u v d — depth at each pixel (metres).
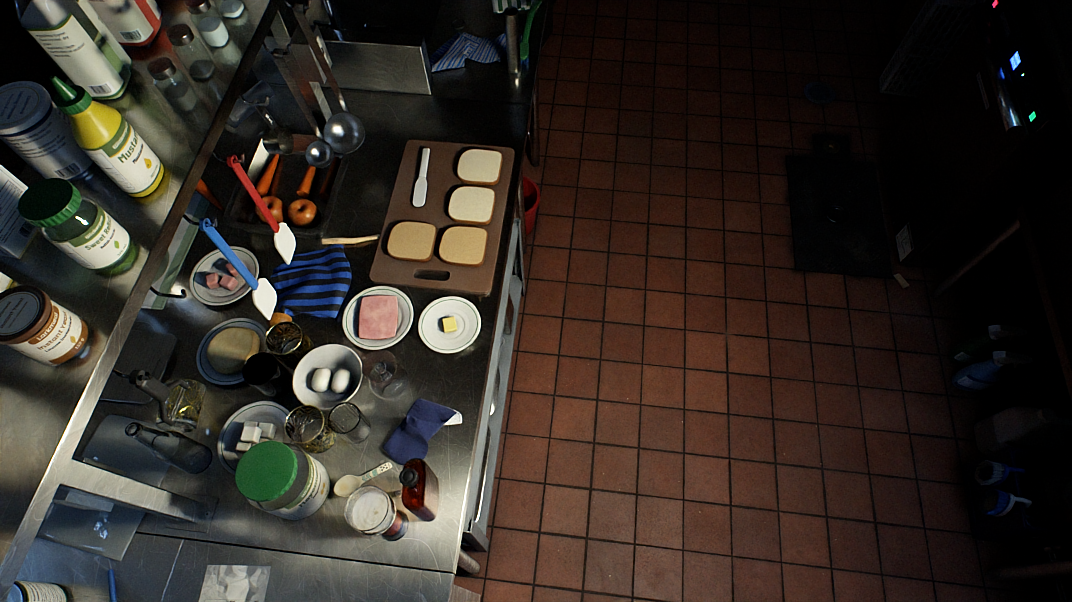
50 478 0.746
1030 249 1.916
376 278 1.497
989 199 2.083
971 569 2.009
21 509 0.719
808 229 2.622
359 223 1.587
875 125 2.885
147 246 0.885
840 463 2.173
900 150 2.573
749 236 2.614
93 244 0.816
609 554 2.049
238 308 1.481
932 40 2.696
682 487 2.144
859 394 2.287
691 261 2.562
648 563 2.034
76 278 0.862
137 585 1.203
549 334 2.421
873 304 2.457
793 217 2.651
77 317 0.809
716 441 2.216
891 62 2.912
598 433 2.237
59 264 0.873
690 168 2.786
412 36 1.658
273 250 1.554
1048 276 1.845
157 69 0.933
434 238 1.533
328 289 1.467
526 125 1.732
